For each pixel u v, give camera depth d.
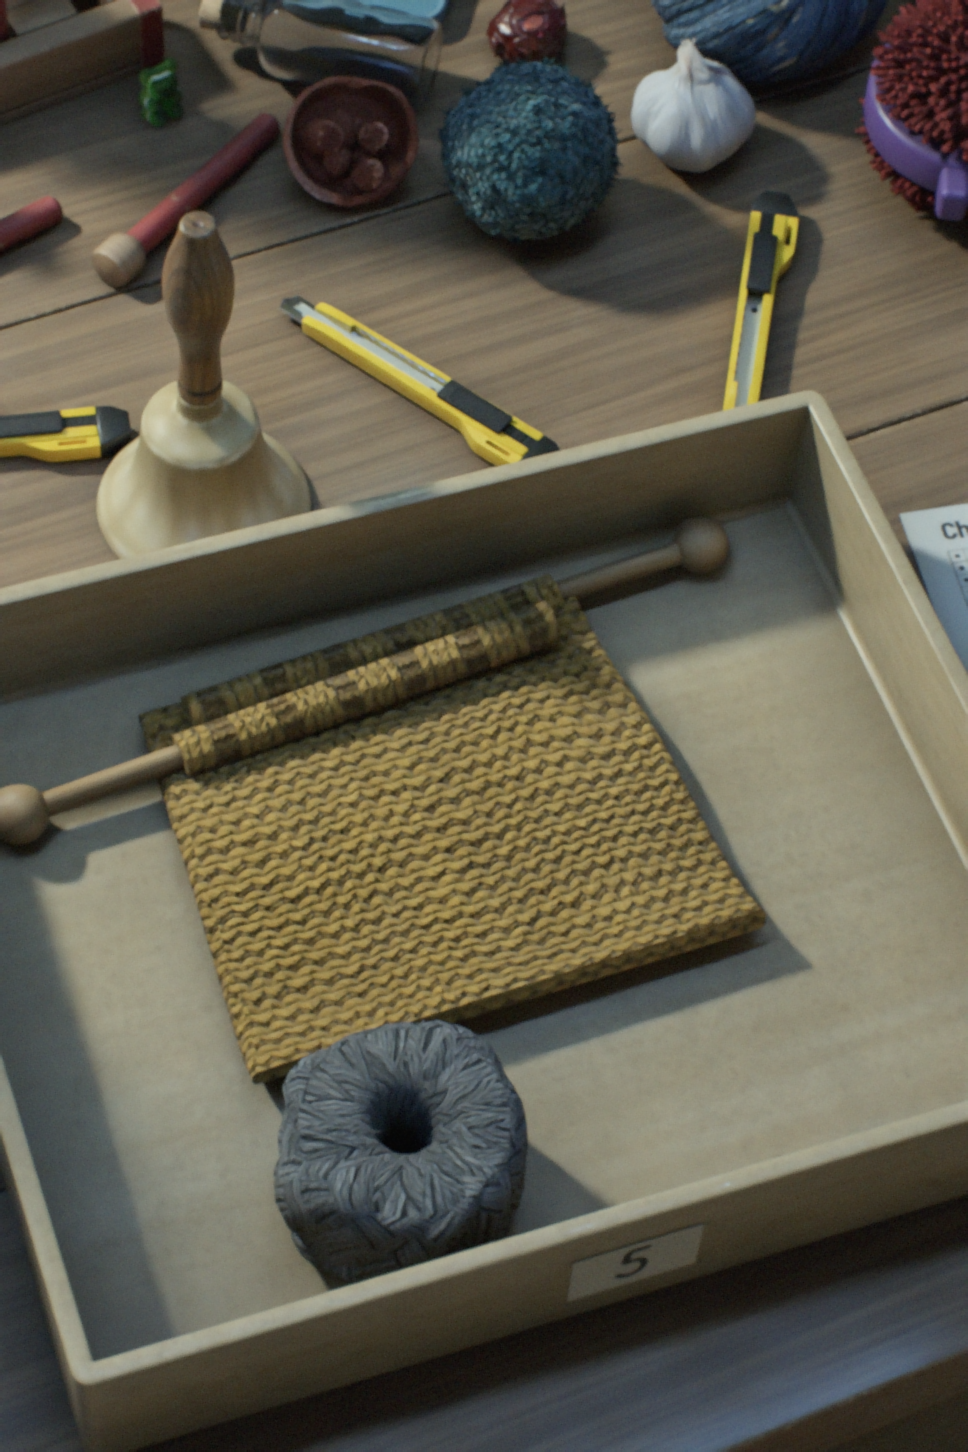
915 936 1.178
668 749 1.219
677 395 1.325
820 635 1.251
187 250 1.155
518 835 1.178
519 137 1.318
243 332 1.334
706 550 1.248
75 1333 1.018
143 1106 1.127
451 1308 1.056
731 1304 1.103
